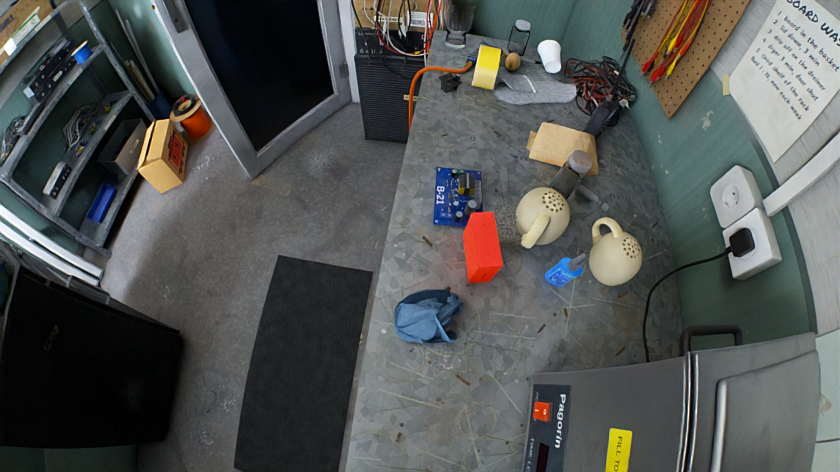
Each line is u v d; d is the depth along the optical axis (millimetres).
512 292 468
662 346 425
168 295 1205
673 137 528
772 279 248
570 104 693
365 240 1409
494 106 662
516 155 597
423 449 356
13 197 605
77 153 958
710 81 388
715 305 367
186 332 1136
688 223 474
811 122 165
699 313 404
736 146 340
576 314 454
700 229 436
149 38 1270
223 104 1093
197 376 1051
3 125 438
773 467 68
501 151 599
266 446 952
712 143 404
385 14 1012
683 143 494
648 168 616
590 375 247
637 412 166
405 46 1136
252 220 1425
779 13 164
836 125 117
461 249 498
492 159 587
